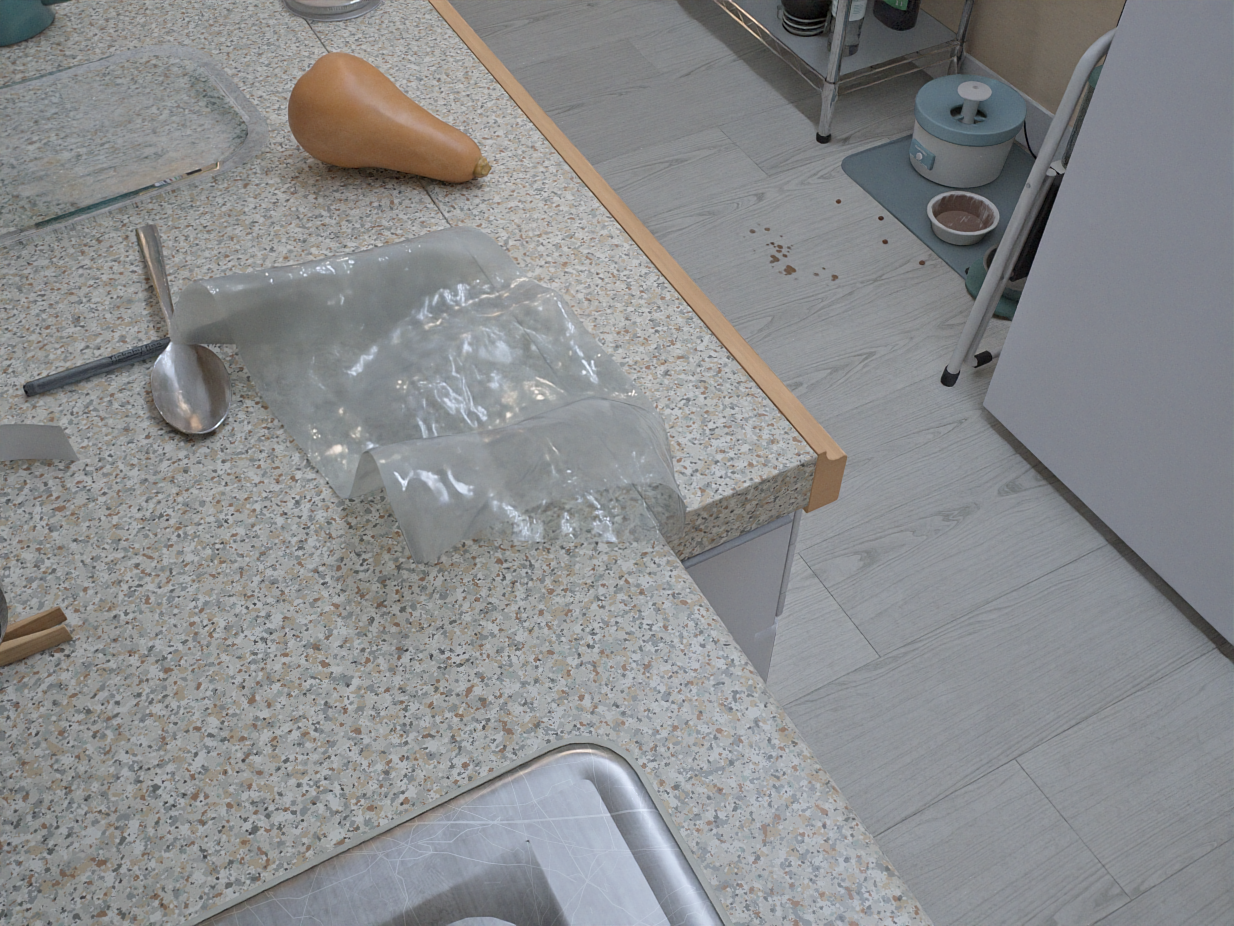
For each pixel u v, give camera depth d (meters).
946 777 1.423
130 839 0.440
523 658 0.491
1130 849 1.365
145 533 0.535
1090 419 1.590
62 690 0.481
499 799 0.445
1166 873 1.347
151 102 0.770
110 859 0.435
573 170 0.722
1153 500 1.540
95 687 0.482
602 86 2.449
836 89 2.221
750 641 0.750
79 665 0.489
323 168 0.722
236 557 0.526
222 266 0.660
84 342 0.619
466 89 0.783
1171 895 1.331
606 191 0.724
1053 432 1.668
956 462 1.758
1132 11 1.296
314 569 0.521
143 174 0.717
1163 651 1.541
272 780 0.455
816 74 2.243
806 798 0.450
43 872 0.432
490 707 0.476
